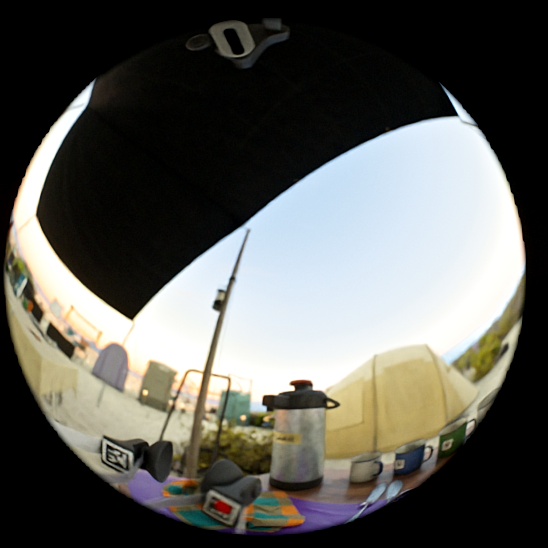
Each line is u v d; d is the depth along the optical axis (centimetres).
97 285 180.0
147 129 90.6
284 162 115.7
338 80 38.1
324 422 29.6
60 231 102.9
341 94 48.5
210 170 136.0
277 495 10.2
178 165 139.2
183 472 31.9
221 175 140.0
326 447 142.4
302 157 107.9
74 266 145.5
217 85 52.7
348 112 60.3
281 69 39.2
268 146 102.7
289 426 28.8
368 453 17.8
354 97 46.9
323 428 28.0
